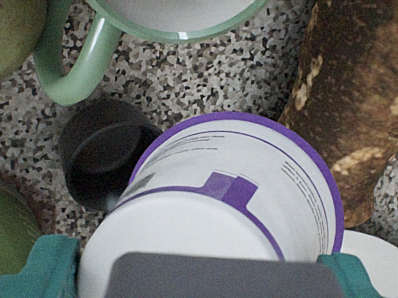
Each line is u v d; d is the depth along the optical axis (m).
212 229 0.218
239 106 0.432
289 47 0.430
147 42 0.402
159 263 0.126
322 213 0.265
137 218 0.221
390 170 0.482
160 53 0.406
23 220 0.369
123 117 0.378
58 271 0.215
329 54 0.383
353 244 0.469
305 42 0.401
